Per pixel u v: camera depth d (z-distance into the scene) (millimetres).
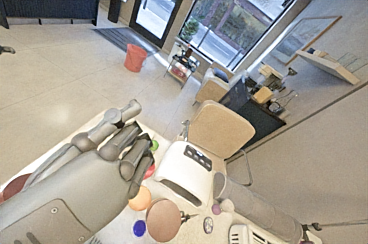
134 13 3241
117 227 349
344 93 1010
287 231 545
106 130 105
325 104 1086
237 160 1621
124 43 2717
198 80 3402
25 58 1415
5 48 273
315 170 894
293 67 1707
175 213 336
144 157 132
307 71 1461
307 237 640
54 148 391
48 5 1780
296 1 2367
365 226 612
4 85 1152
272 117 1288
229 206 454
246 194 539
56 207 73
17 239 66
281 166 1109
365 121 817
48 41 1734
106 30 2699
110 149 91
